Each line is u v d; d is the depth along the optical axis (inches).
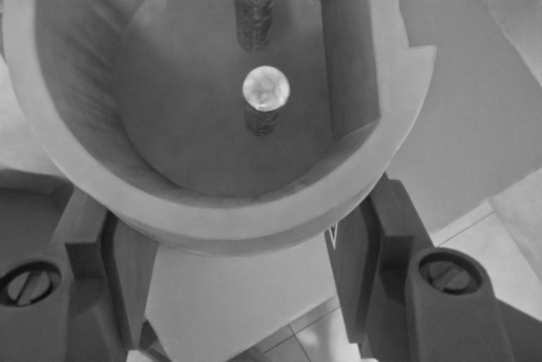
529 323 2.93
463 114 20.94
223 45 3.17
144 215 1.99
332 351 49.70
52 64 2.14
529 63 34.01
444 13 21.41
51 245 3.45
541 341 2.82
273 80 2.09
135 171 2.49
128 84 3.15
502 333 2.60
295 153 3.17
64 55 2.31
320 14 3.19
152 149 3.15
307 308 20.12
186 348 19.92
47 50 2.11
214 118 3.16
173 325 20.02
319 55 3.18
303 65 3.18
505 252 50.75
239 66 3.17
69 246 3.02
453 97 21.02
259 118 2.31
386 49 2.02
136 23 3.16
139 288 3.89
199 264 20.27
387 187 3.54
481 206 51.24
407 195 4.00
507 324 2.92
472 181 20.64
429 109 20.96
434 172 20.68
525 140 20.83
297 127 3.18
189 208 2.00
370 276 3.36
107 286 3.25
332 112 3.12
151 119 3.15
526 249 49.31
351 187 2.02
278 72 2.10
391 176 20.66
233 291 20.16
